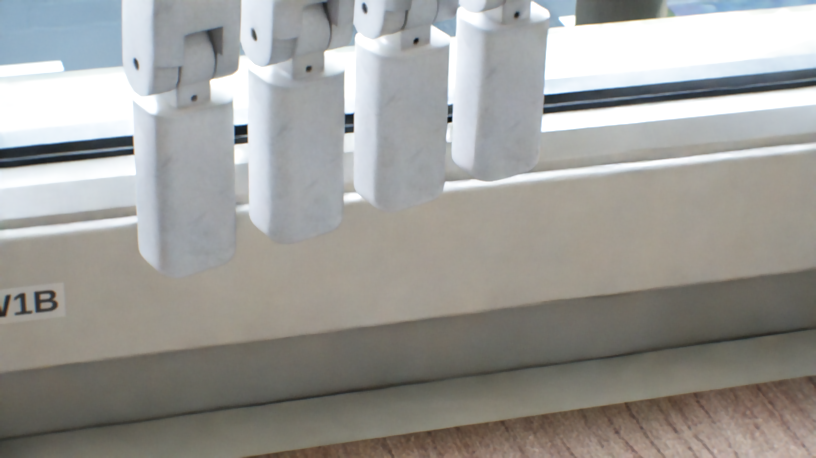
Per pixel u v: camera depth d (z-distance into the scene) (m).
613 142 0.853
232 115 0.304
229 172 0.308
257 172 0.319
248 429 0.863
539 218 0.850
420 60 0.320
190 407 0.874
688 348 0.932
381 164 0.327
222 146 0.304
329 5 0.307
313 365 0.882
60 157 0.806
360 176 0.333
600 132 0.855
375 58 0.319
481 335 0.900
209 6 0.290
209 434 0.859
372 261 0.836
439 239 0.840
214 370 0.868
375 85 0.321
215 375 0.869
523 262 0.859
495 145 0.338
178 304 0.819
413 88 0.321
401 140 0.325
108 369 0.852
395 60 0.318
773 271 0.902
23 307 0.798
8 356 0.808
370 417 0.874
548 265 0.864
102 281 0.803
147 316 0.817
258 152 0.317
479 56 0.331
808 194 0.885
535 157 0.344
